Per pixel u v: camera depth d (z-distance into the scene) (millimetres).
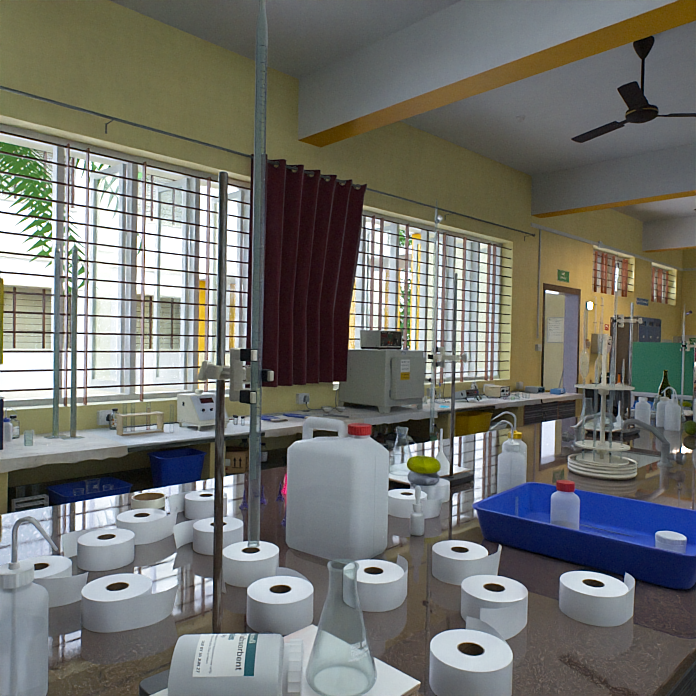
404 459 2223
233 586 1057
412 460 1642
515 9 3421
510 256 7275
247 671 615
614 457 2079
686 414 3624
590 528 1420
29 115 3463
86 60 3679
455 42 3726
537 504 1555
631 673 800
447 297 6711
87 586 932
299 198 4706
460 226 6478
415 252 6936
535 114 5507
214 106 4315
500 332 7134
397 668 802
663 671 807
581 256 8574
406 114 4268
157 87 4007
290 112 4803
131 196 3915
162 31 4021
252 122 4549
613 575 1140
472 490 1776
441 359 1827
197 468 3507
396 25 4001
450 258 6682
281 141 4747
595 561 1165
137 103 3913
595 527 1428
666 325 11164
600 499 1461
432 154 6103
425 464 1616
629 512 1413
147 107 3961
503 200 7073
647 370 8105
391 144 5661
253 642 641
